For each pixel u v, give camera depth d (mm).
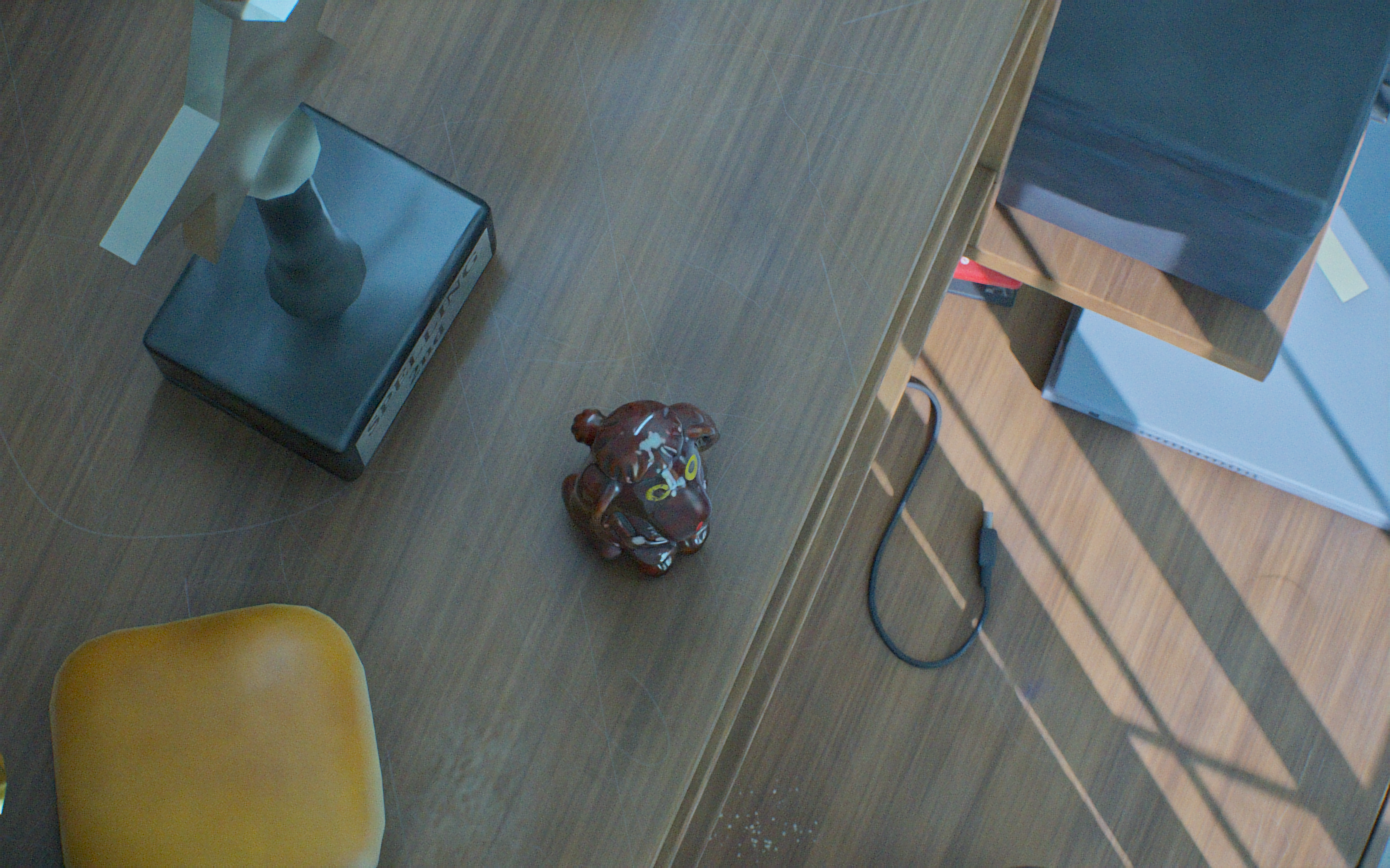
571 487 755
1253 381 1833
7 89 795
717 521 771
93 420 776
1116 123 1349
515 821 755
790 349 780
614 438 693
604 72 796
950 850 1797
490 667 763
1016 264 1510
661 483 699
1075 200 1459
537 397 778
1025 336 1864
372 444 762
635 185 790
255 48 600
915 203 789
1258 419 1828
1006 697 1817
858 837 1799
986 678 1819
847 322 782
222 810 698
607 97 795
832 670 1820
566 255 786
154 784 699
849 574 1833
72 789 705
